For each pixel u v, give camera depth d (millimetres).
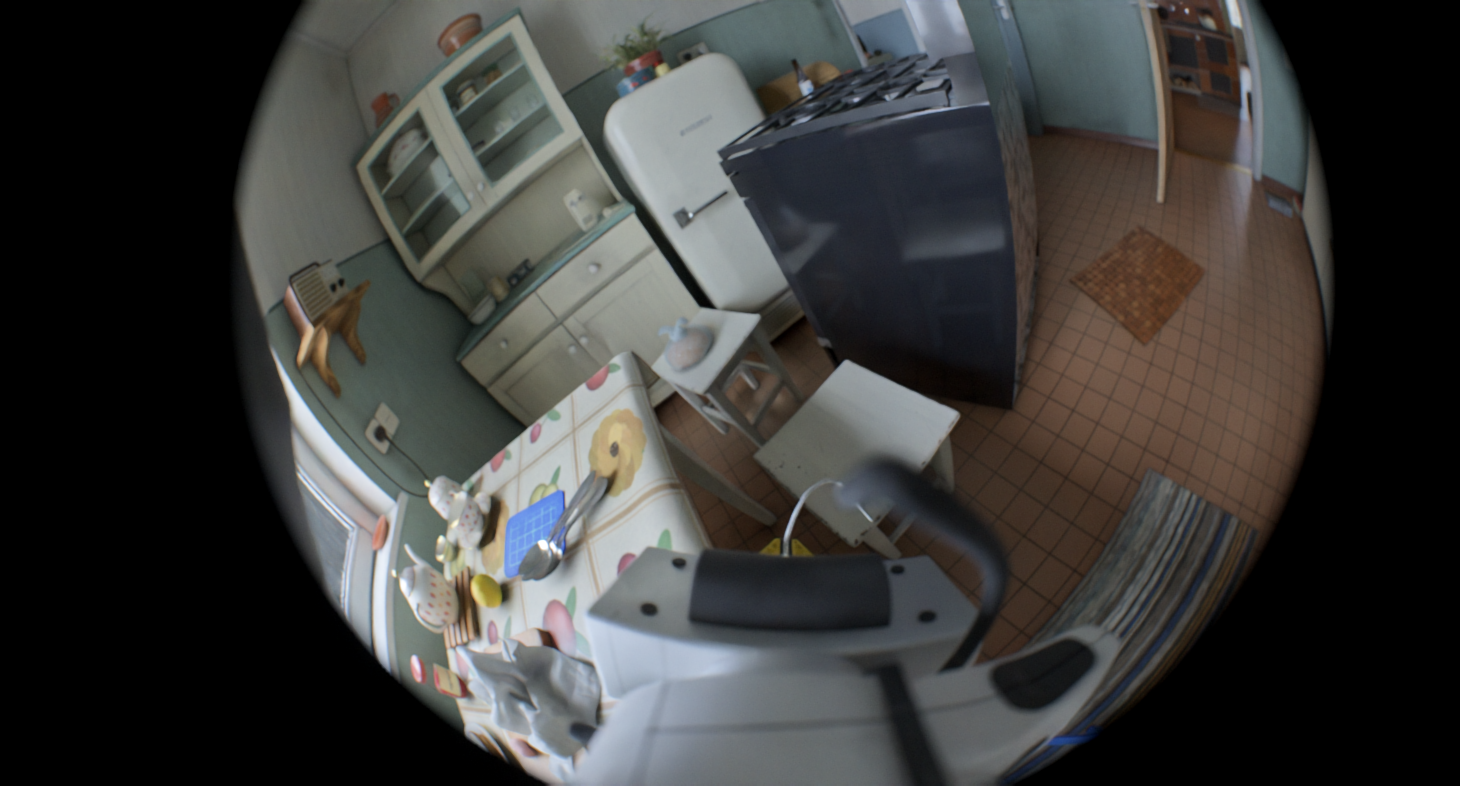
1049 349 998
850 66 2066
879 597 78
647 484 390
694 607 75
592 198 1568
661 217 1246
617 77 1469
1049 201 1555
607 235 1261
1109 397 739
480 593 230
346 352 440
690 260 1341
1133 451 570
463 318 1295
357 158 639
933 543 732
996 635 426
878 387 742
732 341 1110
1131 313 869
